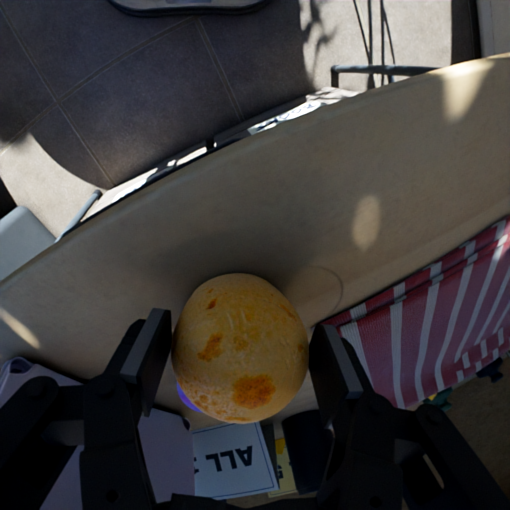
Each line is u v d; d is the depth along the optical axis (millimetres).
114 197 650
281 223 109
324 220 112
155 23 513
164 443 175
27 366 137
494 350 251
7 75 485
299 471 217
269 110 691
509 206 128
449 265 143
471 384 415
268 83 655
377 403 64
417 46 615
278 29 568
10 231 622
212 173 92
